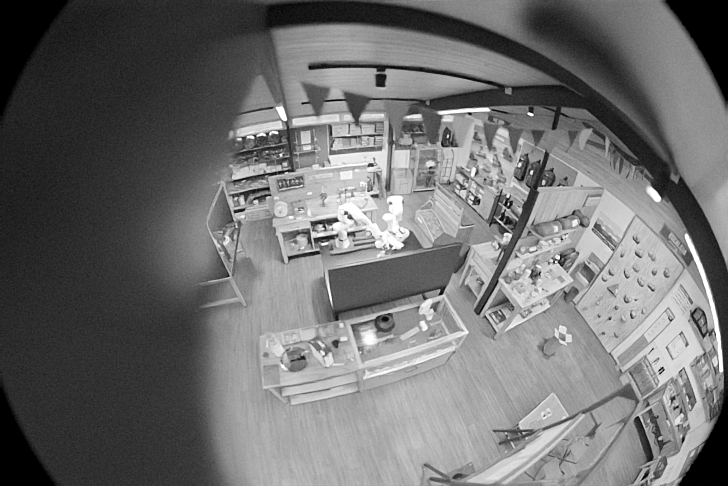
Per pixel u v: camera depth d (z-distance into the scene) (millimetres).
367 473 1900
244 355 2957
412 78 2114
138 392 54
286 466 1895
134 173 76
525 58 887
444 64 1547
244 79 333
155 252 94
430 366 2739
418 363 2457
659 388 1242
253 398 2504
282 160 5003
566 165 3260
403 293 2737
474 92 2517
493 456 1904
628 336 2225
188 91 128
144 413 52
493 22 372
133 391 51
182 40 96
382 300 2709
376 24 702
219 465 82
